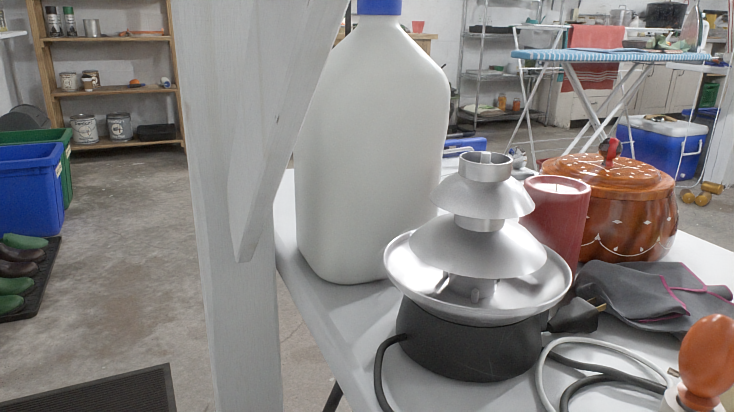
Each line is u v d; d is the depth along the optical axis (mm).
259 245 611
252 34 327
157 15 3743
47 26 3493
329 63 485
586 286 489
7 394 1398
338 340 459
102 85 3754
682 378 199
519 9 4962
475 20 4810
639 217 566
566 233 511
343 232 522
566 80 2840
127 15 3665
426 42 4055
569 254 522
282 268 629
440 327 400
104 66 3718
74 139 3589
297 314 1817
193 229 2511
